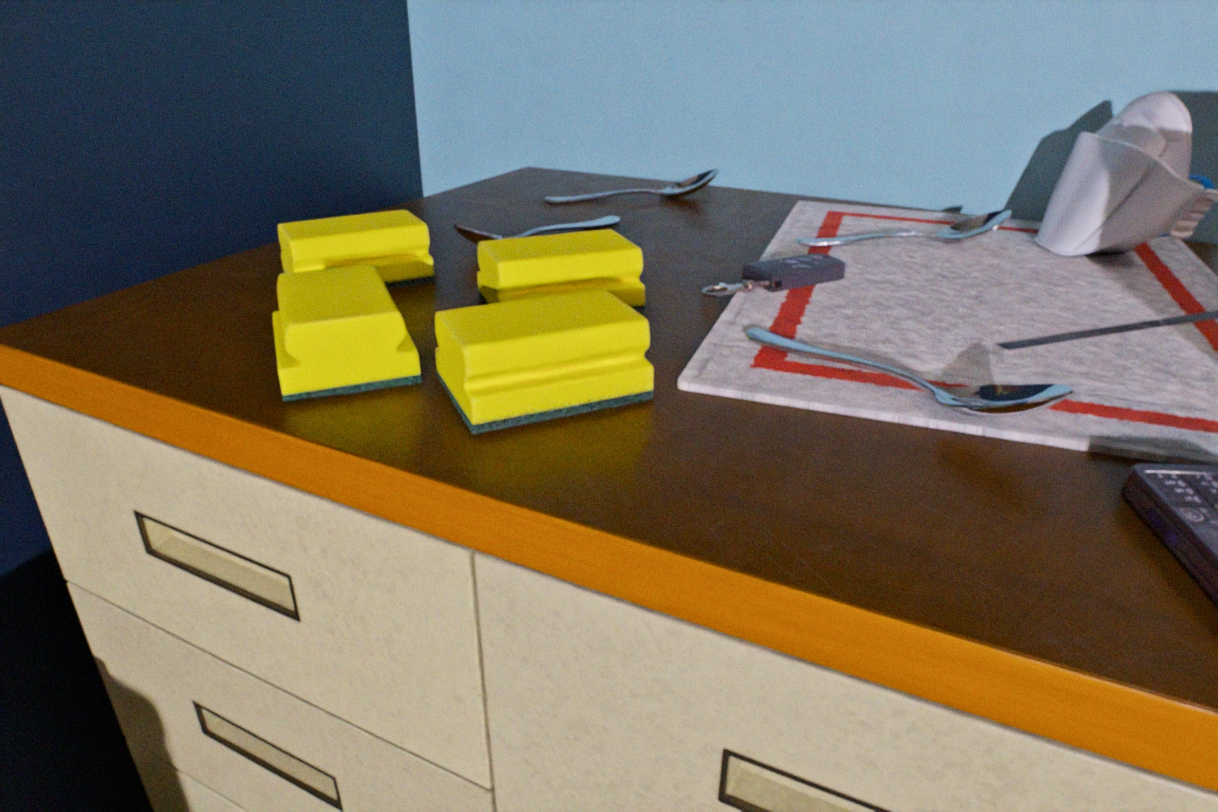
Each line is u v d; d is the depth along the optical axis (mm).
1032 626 270
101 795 855
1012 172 787
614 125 959
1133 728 250
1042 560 302
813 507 335
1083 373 448
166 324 520
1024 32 737
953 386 431
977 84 771
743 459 369
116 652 597
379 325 419
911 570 297
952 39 766
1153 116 616
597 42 928
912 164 827
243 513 438
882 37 793
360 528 395
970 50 763
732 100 885
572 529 327
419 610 399
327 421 400
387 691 442
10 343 491
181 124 785
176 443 438
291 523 420
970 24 754
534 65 975
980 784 288
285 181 913
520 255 514
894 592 286
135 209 762
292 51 882
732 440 385
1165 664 253
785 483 351
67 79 680
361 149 1006
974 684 270
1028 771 276
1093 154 649
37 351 479
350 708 467
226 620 495
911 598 283
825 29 814
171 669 562
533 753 403
